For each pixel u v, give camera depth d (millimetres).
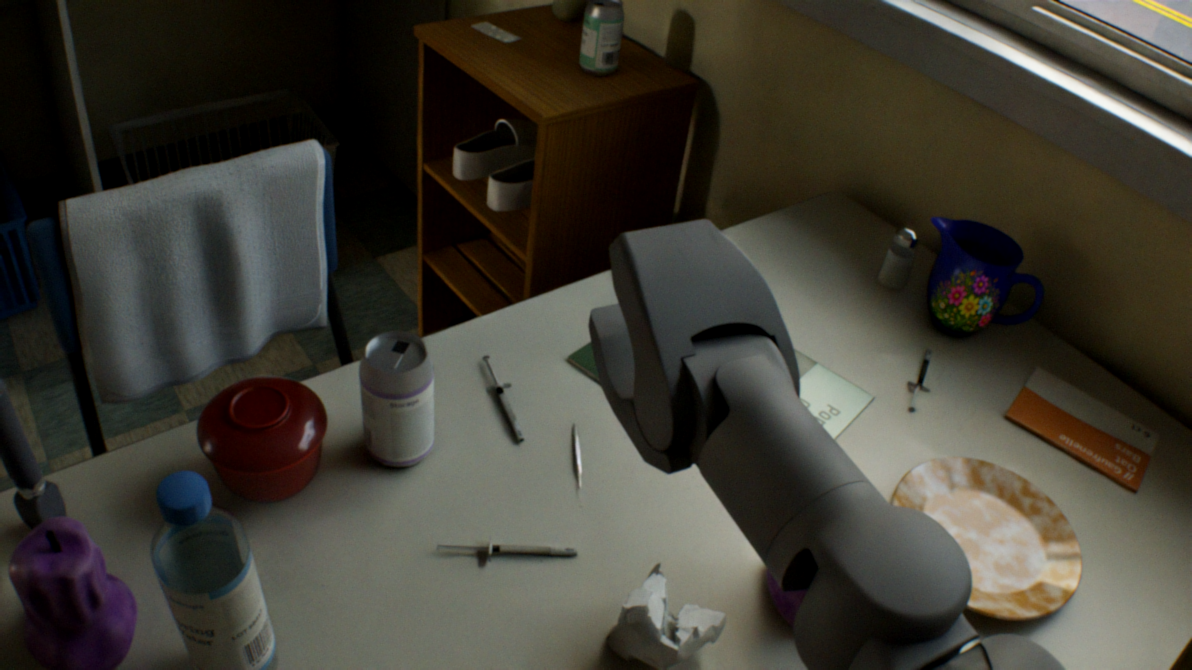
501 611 717
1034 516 836
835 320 1075
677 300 473
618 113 1443
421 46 1605
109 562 701
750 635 720
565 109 1369
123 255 992
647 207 1624
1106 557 813
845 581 360
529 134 1732
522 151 1736
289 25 2529
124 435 1758
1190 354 986
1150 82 984
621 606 732
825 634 377
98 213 945
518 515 797
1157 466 923
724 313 479
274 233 1110
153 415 1812
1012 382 1016
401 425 782
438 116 1713
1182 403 1010
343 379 909
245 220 1060
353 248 2356
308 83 2678
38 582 560
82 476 767
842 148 1344
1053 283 1119
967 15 1141
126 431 1767
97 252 965
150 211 983
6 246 2198
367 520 774
